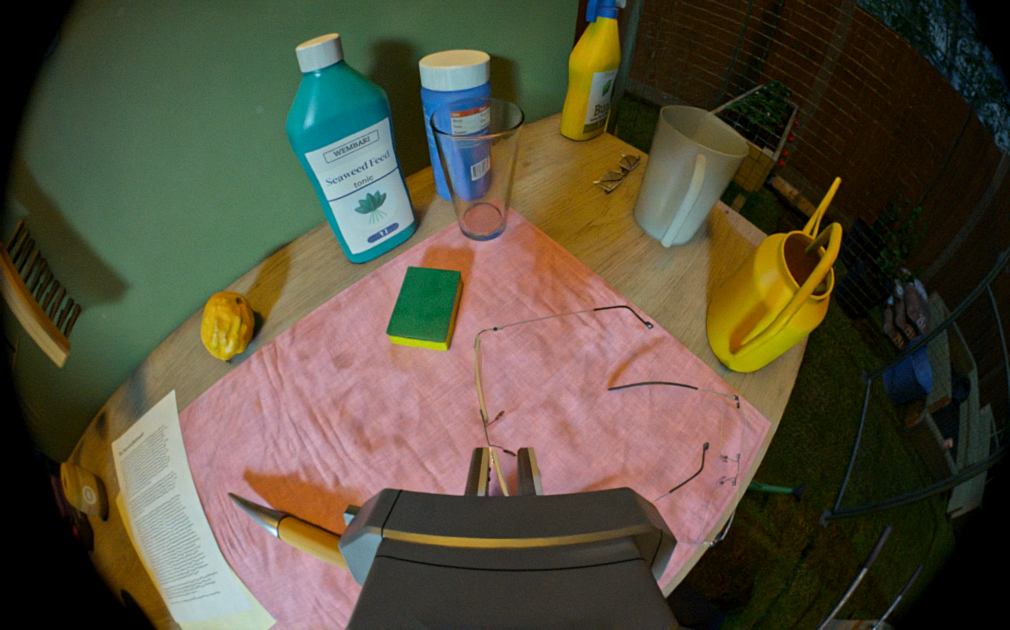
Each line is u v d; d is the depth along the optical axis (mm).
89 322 124
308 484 196
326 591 135
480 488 112
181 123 167
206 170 219
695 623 418
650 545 73
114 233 142
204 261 267
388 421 243
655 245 384
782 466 842
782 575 528
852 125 1377
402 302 290
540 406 261
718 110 1067
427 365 279
